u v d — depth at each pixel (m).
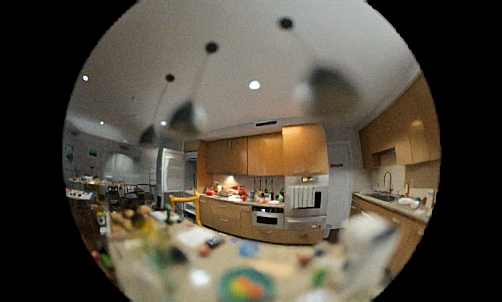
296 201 1.606
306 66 0.773
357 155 1.806
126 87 0.621
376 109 0.970
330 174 2.049
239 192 2.447
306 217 1.556
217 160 2.780
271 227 1.724
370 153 1.404
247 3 0.235
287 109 1.638
